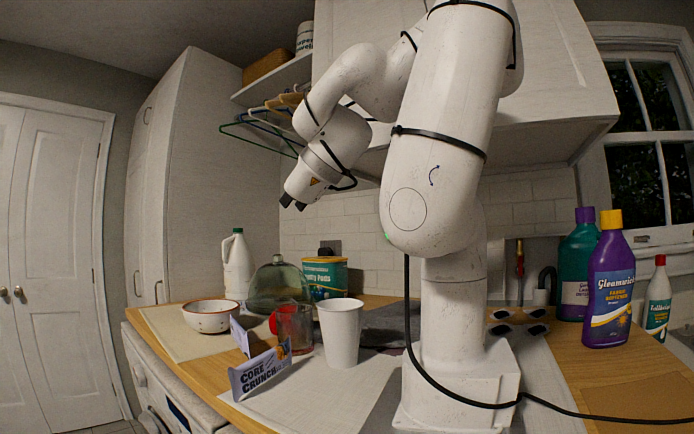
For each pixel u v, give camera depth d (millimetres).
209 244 1007
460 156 170
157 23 974
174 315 681
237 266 947
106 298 1158
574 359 323
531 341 443
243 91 1050
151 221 944
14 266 631
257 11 1094
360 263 1096
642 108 558
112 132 1238
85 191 1093
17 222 673
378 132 569
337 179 402
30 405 465
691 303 361
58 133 902
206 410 319
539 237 735
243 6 1037
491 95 162
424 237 190
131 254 1182
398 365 437
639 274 519
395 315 745
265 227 1284
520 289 725
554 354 364
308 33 969
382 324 669
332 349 434
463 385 222
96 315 1077
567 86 360
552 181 721
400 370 386
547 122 392
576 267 487
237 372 315
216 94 1045
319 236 1217
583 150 518
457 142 168
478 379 217
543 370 323
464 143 167
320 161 376
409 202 189
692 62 314
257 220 1243
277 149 1382
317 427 266
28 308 673
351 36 634
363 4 619
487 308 729
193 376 358
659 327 338
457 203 178
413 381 256
